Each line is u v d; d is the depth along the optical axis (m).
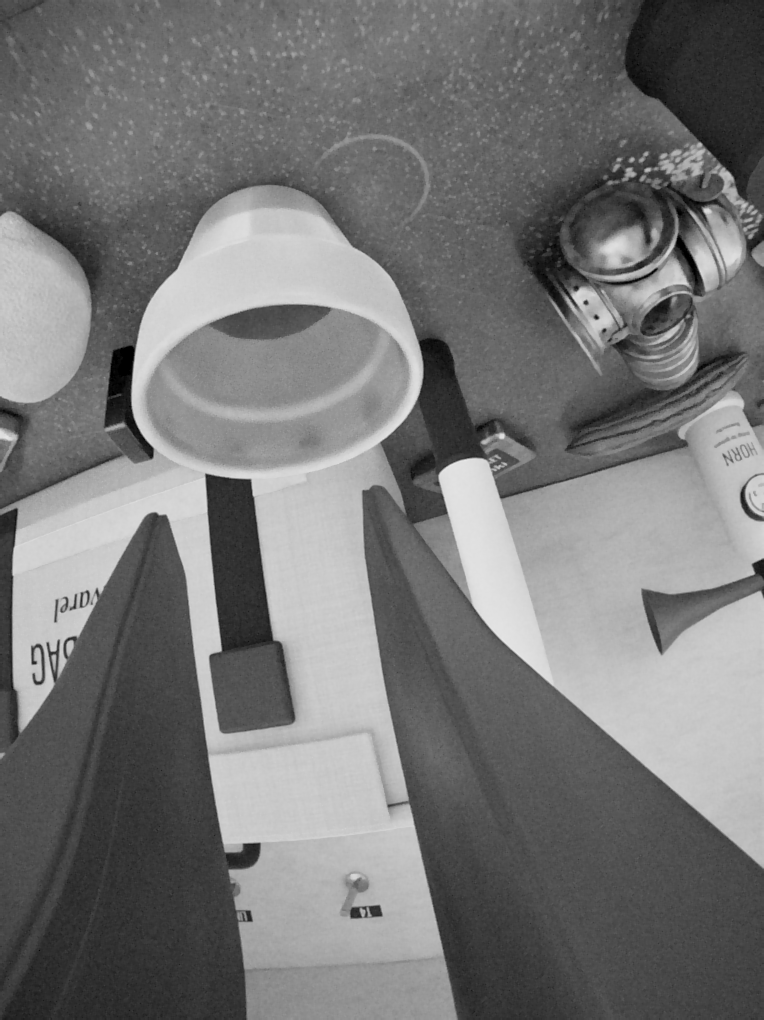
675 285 0.188
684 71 0.124
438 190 0.190
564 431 0.444
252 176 0.165
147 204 0.162
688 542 0.506
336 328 0.210
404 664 0.051
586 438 0.427
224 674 0.246
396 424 0.191
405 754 0.059
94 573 0.293
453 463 0.260
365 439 0.201
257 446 0.208
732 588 0.403
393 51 0.131
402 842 0.473
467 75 0.142
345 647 0.248
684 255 0.185
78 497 0.316
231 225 0.147
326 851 0.485
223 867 0.055
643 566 0.511
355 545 0.269
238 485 0.289
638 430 0.400
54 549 0.305
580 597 0.518
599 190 0.187
